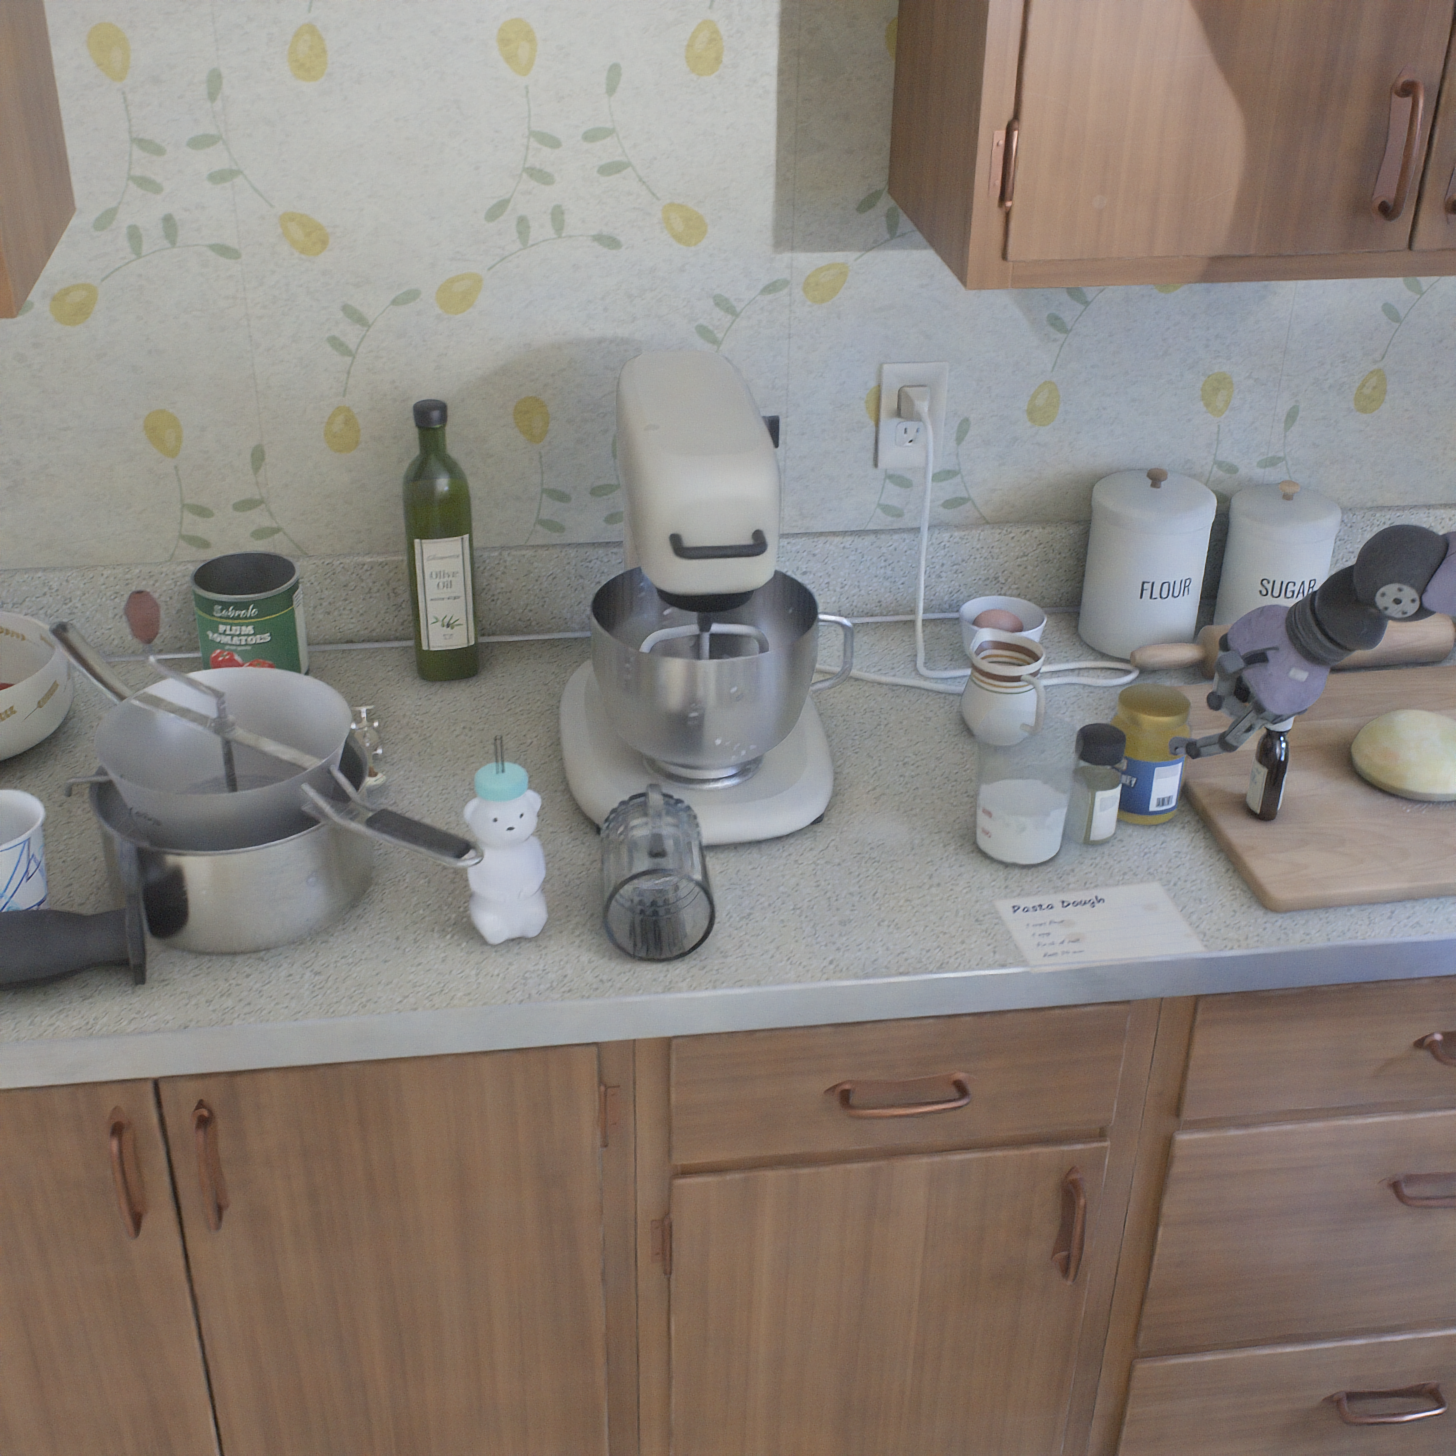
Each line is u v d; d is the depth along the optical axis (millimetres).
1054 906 1605
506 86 1746
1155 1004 1615
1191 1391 1862
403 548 1962
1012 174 1524
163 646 1957
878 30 1766
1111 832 1683
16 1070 1444
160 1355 1646
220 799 1464
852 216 1852
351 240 1796
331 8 1691
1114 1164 1705
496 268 1829
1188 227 1567
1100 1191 1705
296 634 1877
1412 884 1611
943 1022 1579
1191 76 1505
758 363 1914
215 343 1828
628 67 1752
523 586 1979
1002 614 1962
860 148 1819
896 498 2011
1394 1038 1660
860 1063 1589
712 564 1562
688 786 1689
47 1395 1651
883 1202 1674
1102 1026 1605
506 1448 1767
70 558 1917
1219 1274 1782
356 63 1717
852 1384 1788
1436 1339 1874
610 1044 1555
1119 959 1542
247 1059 1468
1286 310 1965
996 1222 1706
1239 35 1494
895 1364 1783
